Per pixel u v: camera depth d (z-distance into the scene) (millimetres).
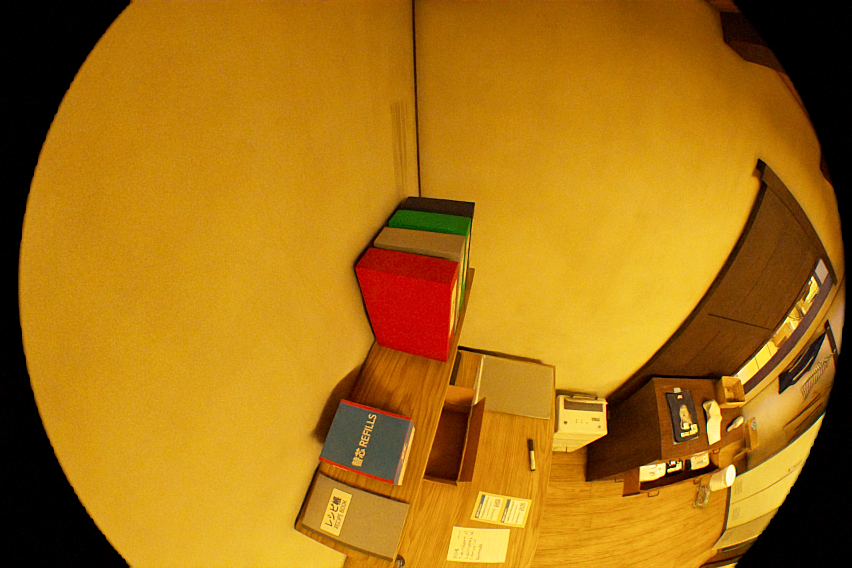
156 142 91
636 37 266
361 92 347
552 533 1005
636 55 305
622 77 368
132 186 83
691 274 641
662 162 469
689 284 670
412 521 659
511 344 1188
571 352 1121
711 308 647
